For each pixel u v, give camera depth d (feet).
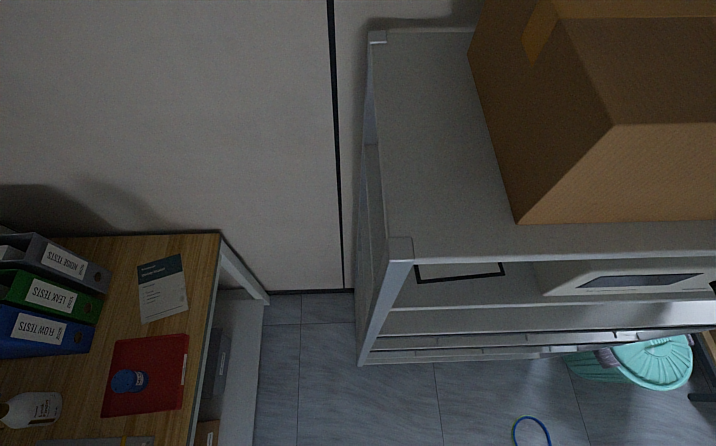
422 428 5.625
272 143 2.691
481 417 5.704
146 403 3.157
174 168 2.940
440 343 3.745
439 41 1.734
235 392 5.382
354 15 1.798
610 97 0.822
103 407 3.060
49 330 2.931
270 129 2.549
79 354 3.361
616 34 0.934
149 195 3.315
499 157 1.358
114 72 2.061
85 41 1.878
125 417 3.116
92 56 1.961
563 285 1.736
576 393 5.880
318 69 2.091
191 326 3.492
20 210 3.489
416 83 1.592
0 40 1.856
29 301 2.754
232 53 1.974
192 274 3.748
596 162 0.908
